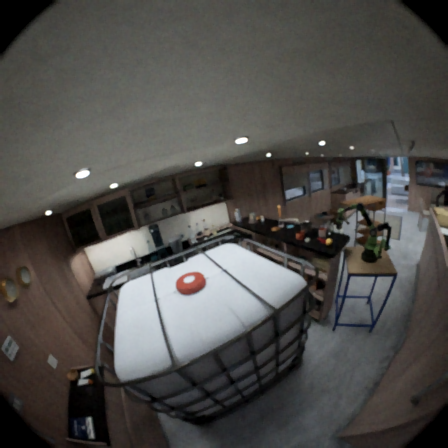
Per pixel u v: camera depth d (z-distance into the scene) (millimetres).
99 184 823
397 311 1043
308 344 1273
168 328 627
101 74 100
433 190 2079
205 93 254
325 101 315
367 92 207
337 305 1495
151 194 1859
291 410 652
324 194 3974
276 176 2984
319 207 3918
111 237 1581
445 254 436
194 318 685
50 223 964
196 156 1015
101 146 328
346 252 1336
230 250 1327
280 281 819
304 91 269
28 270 492
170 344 543
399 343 693
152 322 669
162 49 105
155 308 774
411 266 1482
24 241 535
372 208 2219
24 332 249
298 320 725
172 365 463
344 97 269
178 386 453
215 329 618
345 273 2112
